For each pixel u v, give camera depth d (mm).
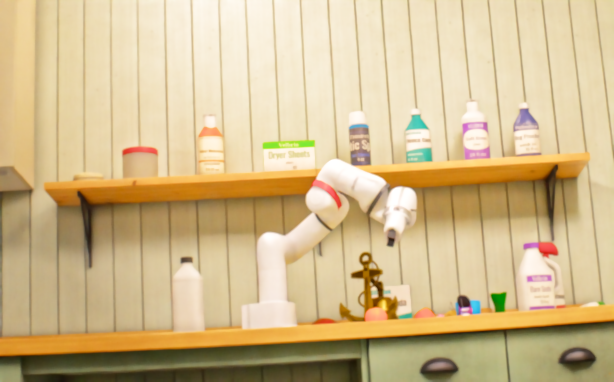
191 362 3786
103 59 4705
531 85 4740
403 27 4789
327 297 4473
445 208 4586
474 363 3801
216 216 4545
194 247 4508
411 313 4317
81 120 4631
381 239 4543
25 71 4515
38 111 4635
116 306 4432
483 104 4710
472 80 4736
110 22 4752
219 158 4433
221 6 4786
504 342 3824
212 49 4733
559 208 4602
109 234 4509
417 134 4479
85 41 4723
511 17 4817
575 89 4741
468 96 4717
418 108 4696
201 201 4559
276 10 4790
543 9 4836
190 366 3782
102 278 4460
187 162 4600
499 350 3816
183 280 3914
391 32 4781
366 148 4469
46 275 4454
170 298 4449
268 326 3971
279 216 4554
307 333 3783
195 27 4757
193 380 4365
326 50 4750
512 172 4489
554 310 3832
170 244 4513
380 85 4717
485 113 4700
